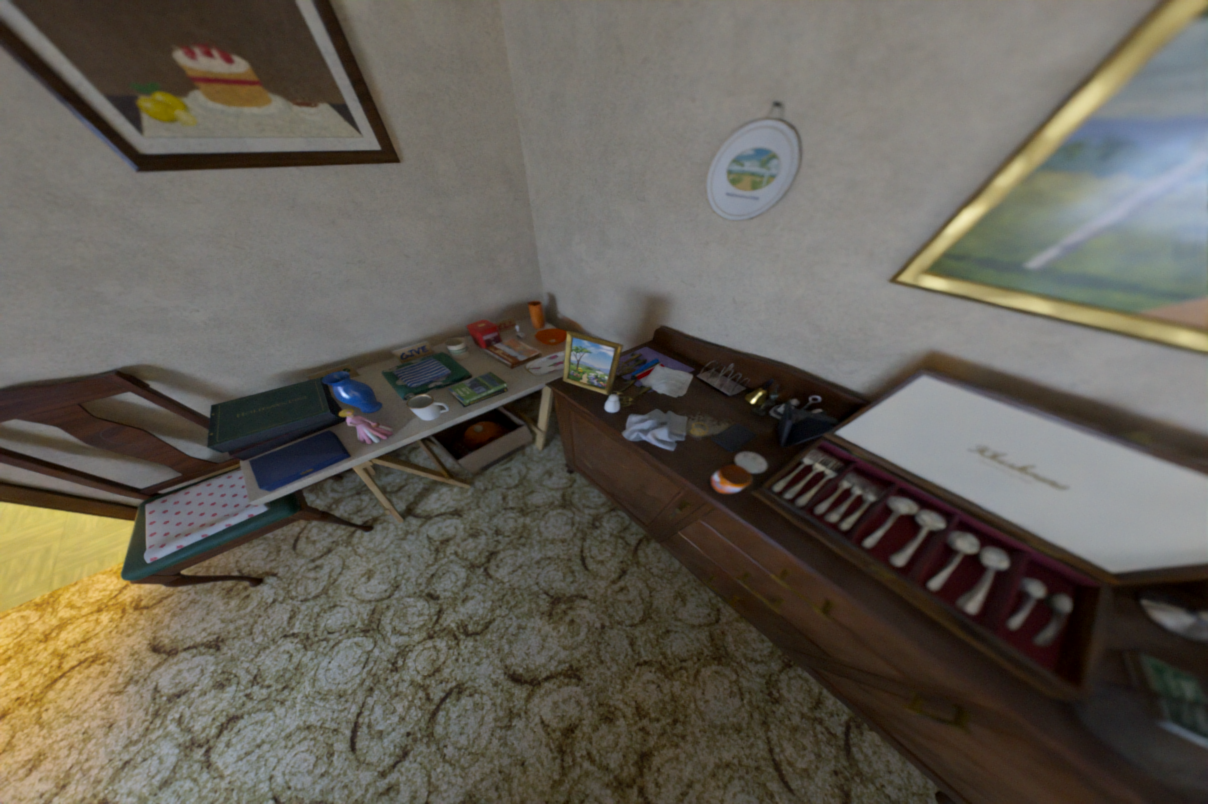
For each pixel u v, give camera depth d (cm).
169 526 98.5
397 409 108.3
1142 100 34.3
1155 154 35.6
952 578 54.5
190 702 99.2
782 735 95.9
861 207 56.1
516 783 88.1
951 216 48.5
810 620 71.0
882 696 70.9
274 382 113.6
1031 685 45.1
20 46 51.3
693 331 102.8
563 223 114.5
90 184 64.7
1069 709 43.3
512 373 124.9
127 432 94.1
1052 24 35.5
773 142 58.3
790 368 86.2
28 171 60.0
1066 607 50.8
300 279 96.3
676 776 89.5
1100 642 45.4
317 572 128.1
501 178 108.6
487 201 111.3
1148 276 40.6
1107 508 49.1
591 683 104.1
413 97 82.4
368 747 92.7
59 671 104.2
